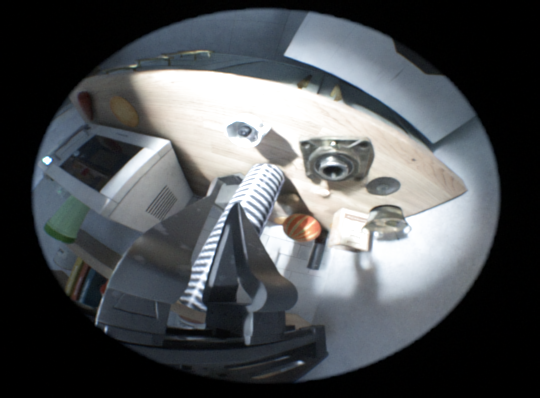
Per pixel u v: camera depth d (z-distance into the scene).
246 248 0.073
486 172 0.161
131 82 0.190
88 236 0.453
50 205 0.466
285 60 0.650
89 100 0.225
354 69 0.221
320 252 0.572
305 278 0.604
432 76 0.148
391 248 0.393
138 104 0.249
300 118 0.217
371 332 0.245
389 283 0.322
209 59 0.426
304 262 0.643
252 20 0.409
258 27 0.455
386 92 0.240
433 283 0.202
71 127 0.952
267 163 0.344
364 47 0.163
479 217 0.164
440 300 0.158
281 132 0.254
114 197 0.240
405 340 0.149
